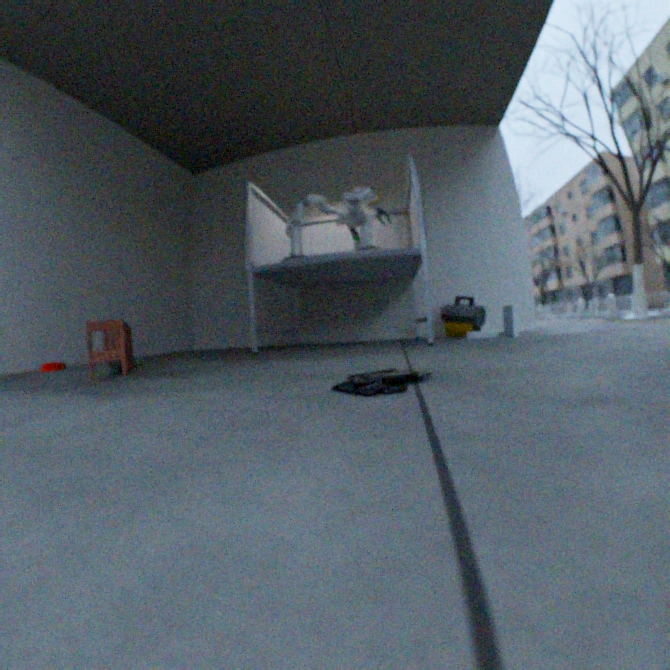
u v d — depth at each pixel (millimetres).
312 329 3828
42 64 1197
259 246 2768
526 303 3201
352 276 3223
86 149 2176
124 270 2940
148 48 1612
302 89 2630
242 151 3771
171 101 2431
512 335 2386
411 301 3536
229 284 4082
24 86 1211
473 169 3265
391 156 3502
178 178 3818
